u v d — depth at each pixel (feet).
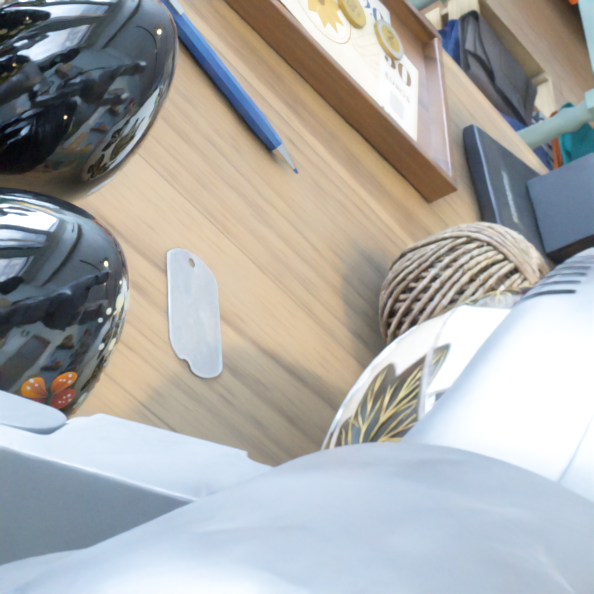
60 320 0.766
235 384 1.463
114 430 0.494
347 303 1.764
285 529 0.260
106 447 0.471
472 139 2.388
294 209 1.776
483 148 2.368
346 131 2.037
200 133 1.675
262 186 1.736
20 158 0.980
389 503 0.285
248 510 0.277
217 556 0.242
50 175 0.991
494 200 2.290
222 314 1.511
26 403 0.509
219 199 1.632
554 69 14.951
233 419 1.428
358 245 1.876
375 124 2.048
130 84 0.970
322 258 1.771
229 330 1.506
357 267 1.840
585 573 0.278
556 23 16.071
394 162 2.101
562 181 2.392
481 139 2.382
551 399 0.403
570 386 0.407
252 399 1.475
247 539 0.252
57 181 0.998
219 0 1.907
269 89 1.894
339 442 1.238
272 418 1.488
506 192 2.341
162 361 1.378
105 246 0.786
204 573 0.234
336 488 0.296
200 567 0.237
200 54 1.744
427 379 1.185
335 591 0.230
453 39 9.778
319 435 1.549
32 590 0.248
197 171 1.623
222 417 1.413
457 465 0.325
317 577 0.235
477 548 0.268
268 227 1.695
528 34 14.800
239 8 1.921
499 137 2.608
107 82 0.963
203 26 1.827
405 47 2.354
